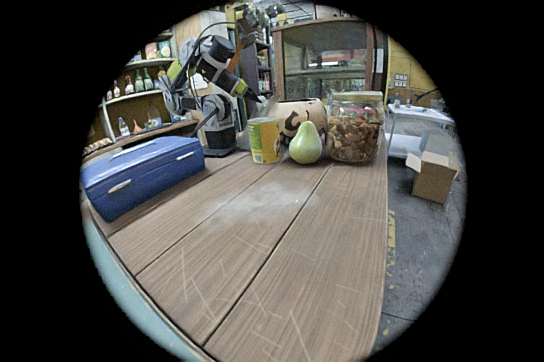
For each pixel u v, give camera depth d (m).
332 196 0.278
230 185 0.338
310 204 0.264
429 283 0.897
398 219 1.436
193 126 1.885
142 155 0.296
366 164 0.377
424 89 6.100
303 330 0.122
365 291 0.143
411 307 0.804
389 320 0.776
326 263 0.174
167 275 0.171
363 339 0.110
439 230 1.255
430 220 1.372
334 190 0.294
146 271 0.176
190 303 0.145
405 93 6.686
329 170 0.363
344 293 0.145
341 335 0.115
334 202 0.264
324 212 0.245
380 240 0.192
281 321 0.130
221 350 0.112
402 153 2.193
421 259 1.063
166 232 0.231
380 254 0.175
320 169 0.371
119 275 0.153
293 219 0.239
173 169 0.342
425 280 0.924
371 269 0.162
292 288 0.154
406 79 6.361
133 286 0.144
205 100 0.472
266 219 0.241
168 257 0.193
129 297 0.133
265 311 0.138
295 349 0.111
